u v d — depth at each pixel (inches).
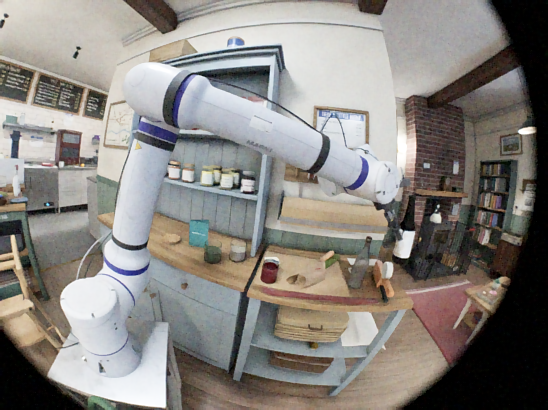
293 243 35.74
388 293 14.00
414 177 70.08
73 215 84.45
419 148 69.38
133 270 14.83
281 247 35.49
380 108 30.67
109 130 58.47
